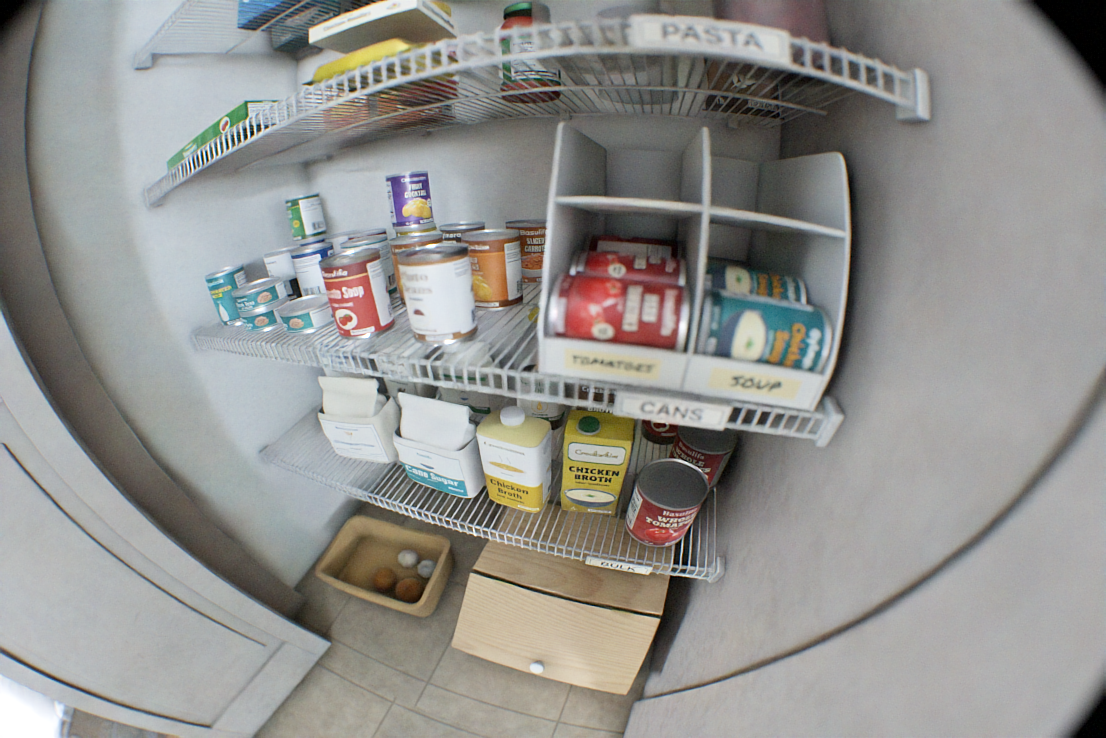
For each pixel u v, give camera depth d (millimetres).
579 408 647
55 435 188
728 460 609
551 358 320
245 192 530
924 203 132
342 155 612
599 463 493
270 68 417
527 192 583
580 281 298
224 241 528
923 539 122
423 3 166
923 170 121
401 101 323
